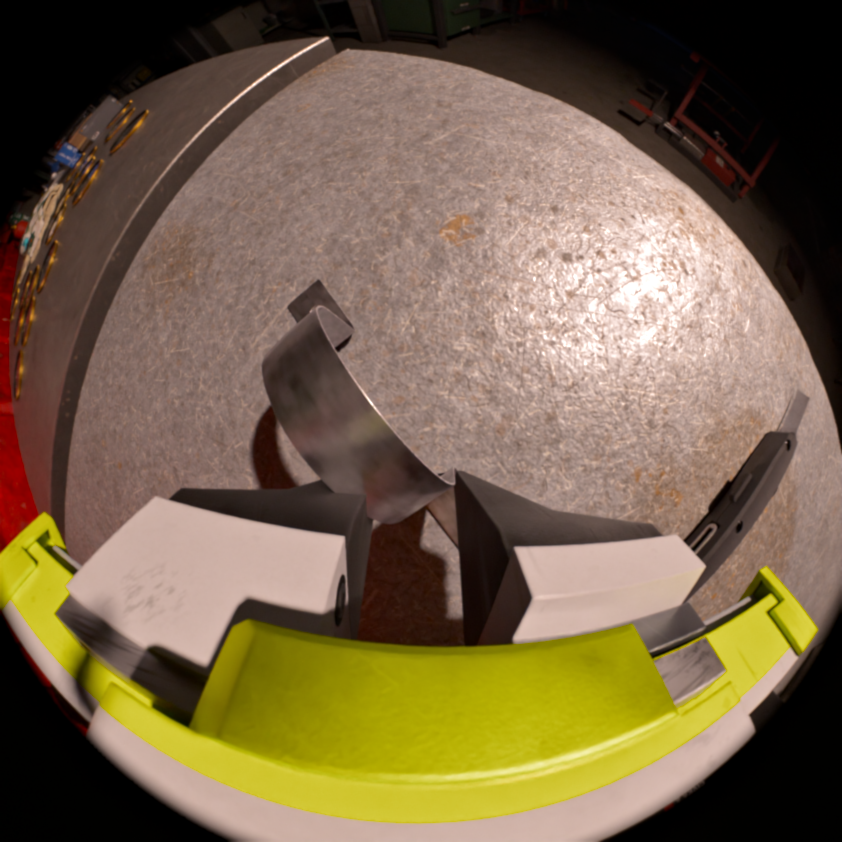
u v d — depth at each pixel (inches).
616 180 4.52
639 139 34.71
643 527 2.17
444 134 4.89
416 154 4.95
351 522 2.08
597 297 4.71
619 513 4.74
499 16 30.28
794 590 3.80
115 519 6.10
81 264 6.42
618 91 33.91
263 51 5.45
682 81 28.39
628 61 31.38
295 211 5.23
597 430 4.77
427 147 4.93
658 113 32.92
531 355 4.86
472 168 4.85
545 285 4.80
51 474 7.03
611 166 4.51
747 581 4.27
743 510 3.62
